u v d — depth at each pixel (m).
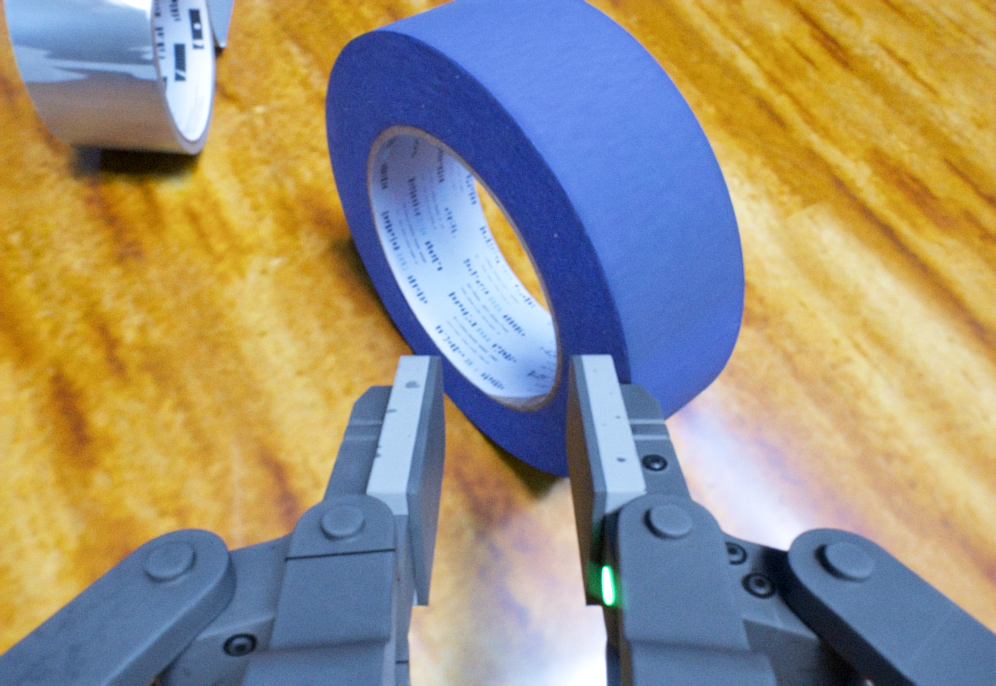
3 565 0.184
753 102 0.325
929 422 0.249
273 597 0.079
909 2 0.389
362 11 0.318
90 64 0.205
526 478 0.217
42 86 0.208
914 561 0.222
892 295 0.277
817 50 0.353
